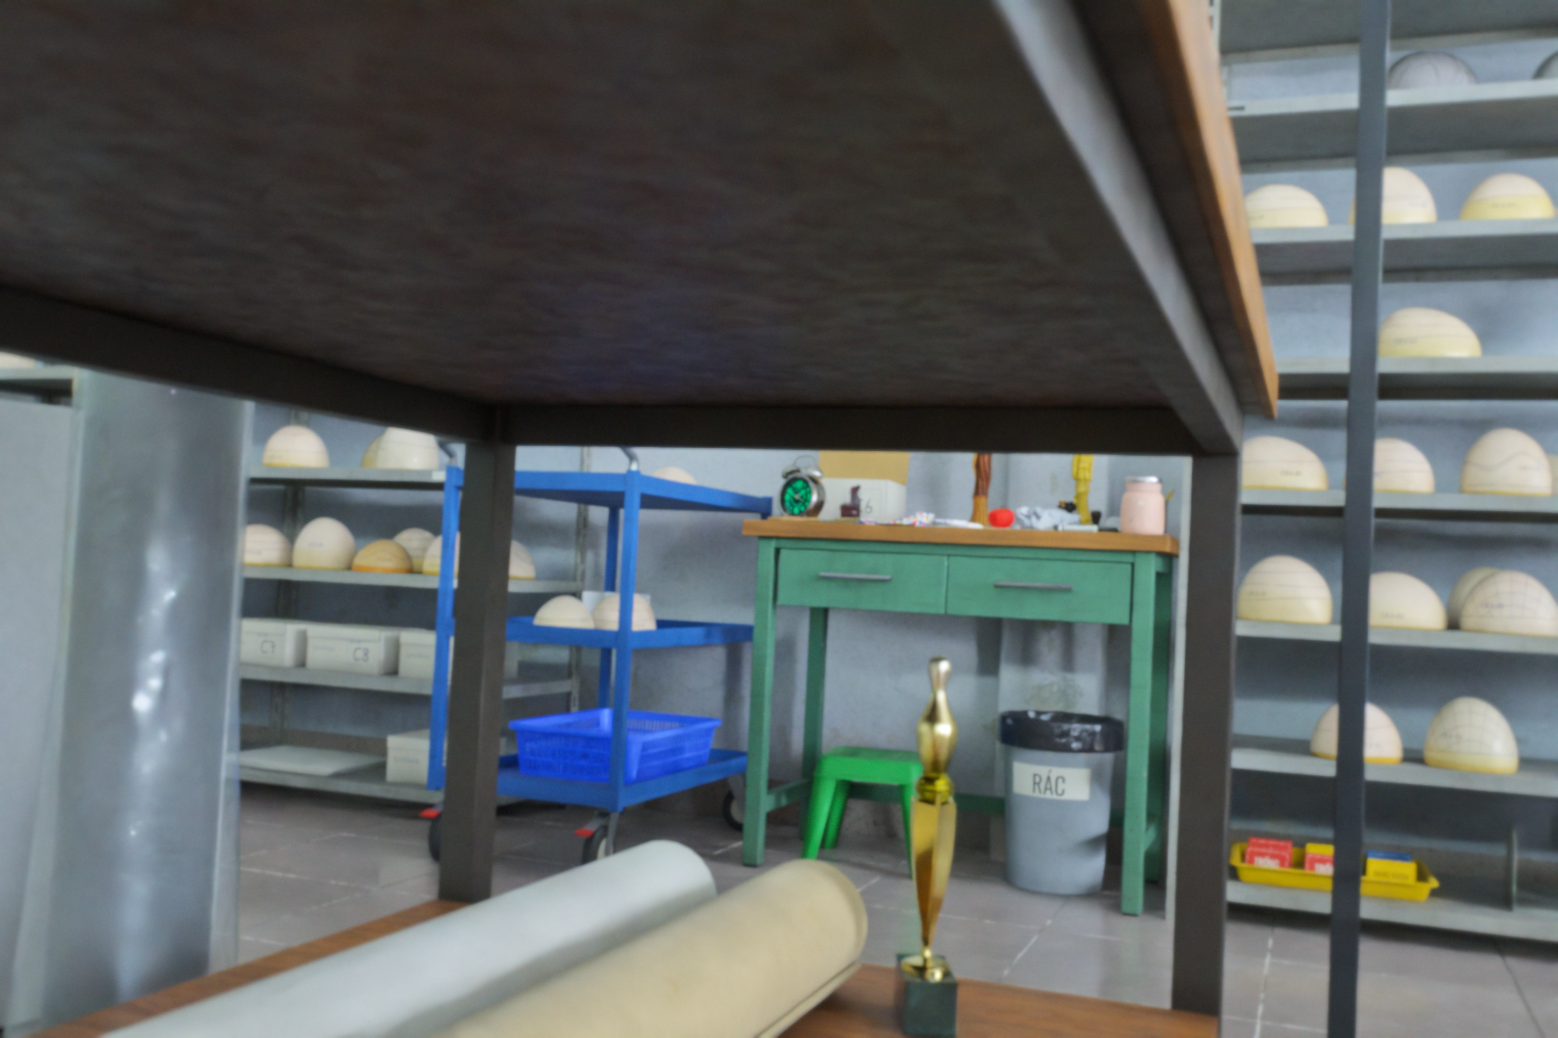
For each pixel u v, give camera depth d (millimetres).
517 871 3093
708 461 3978
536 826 3638
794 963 1276
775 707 3865
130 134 705
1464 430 3298
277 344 1394
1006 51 407
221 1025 899
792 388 1528
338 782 3695
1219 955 1470
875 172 706
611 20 528
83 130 702
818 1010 1416
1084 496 3198
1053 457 3514
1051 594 3052
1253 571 2985
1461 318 3314
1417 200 2888
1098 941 2730
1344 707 1557
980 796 3465
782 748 3851
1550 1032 2282
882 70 565
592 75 587
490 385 1632
